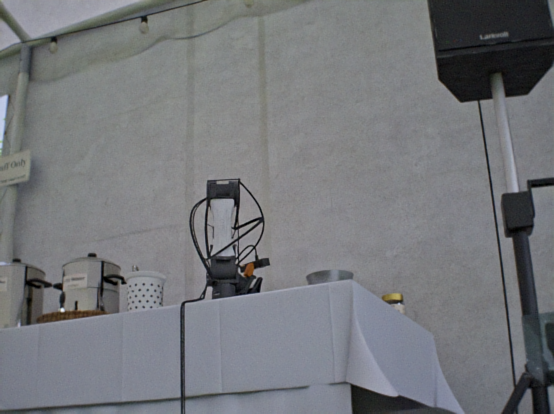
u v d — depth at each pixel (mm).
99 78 3627
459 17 2092
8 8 3727
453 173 2769
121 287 3213
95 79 3637
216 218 2235
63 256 3388
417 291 2694
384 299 2483
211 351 1932
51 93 3728
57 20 3762
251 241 3027
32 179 3609
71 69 3711
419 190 2803
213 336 1941
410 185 2822
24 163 3557
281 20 3281
